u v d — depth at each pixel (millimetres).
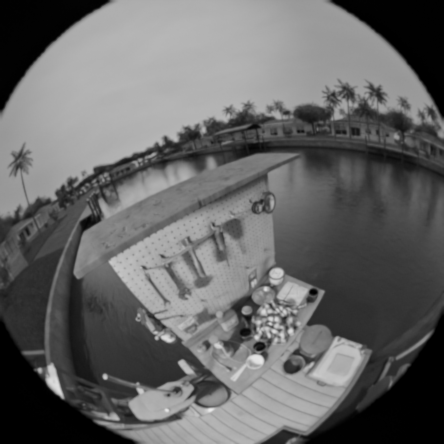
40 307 1638
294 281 1007
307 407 374
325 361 625
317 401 392
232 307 884
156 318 571
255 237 848
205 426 373
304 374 775
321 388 526
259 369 524
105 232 325
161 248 507
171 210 340
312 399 446
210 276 688
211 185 439
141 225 307
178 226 534
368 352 562
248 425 353
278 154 705
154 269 502
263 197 752
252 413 504
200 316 708
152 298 513
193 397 379
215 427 360
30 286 2103
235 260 779
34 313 1271
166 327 604
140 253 459
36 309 1449
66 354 1130
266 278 1081
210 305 737
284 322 733
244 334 745
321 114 20752
